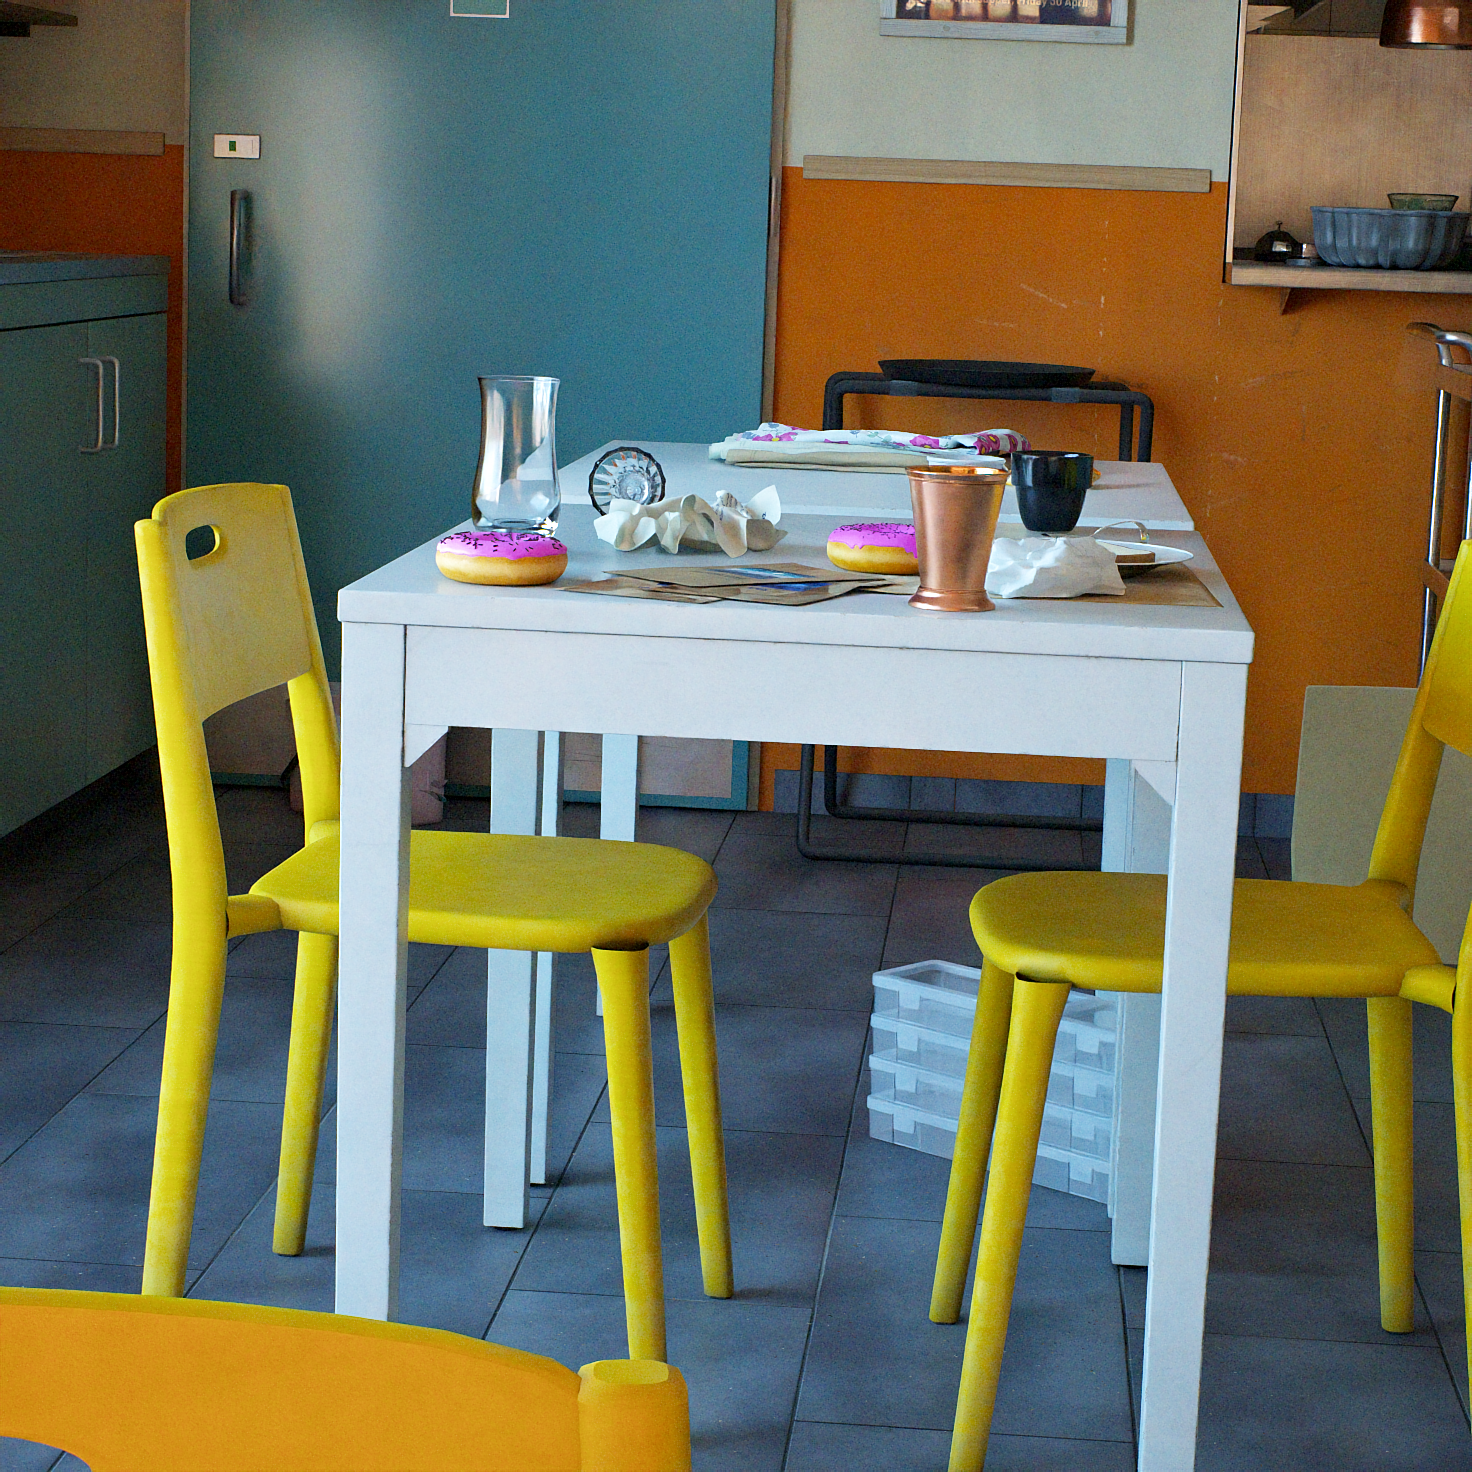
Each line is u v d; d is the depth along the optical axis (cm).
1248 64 690.0
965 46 554.8
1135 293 558.7
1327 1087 406.2
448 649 252.5
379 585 255.6
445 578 261.8
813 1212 348.2
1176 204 555.8
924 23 552.7
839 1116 385.3
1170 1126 253.5
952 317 562.0
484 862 302.6
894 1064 409.6
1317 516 561.9
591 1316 313.3
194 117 562.3
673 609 250.0
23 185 572.0
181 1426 80.3
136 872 507.2
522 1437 79.1
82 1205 341.5
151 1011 422.5
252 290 566.0
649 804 574.1
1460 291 534.5
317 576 572.8
